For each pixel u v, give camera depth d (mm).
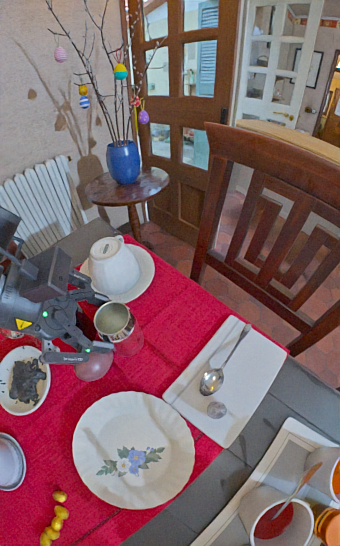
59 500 168
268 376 311
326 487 139
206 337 371
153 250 1587
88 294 269
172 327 385
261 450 244
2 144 635
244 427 272
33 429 248
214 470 230
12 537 114
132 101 664
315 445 227
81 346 234
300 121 2230
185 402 291
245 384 306
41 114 685
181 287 443
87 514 168
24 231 895
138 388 312
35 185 811
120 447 244
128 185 887
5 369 299
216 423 268
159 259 494
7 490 158
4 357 304
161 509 184
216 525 162
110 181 929
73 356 208
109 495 185
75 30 471
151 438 256
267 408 289
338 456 159
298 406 284
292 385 310
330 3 686
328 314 355
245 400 288
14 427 243
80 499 183
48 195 896
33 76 523
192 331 379
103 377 321
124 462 229
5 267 559
